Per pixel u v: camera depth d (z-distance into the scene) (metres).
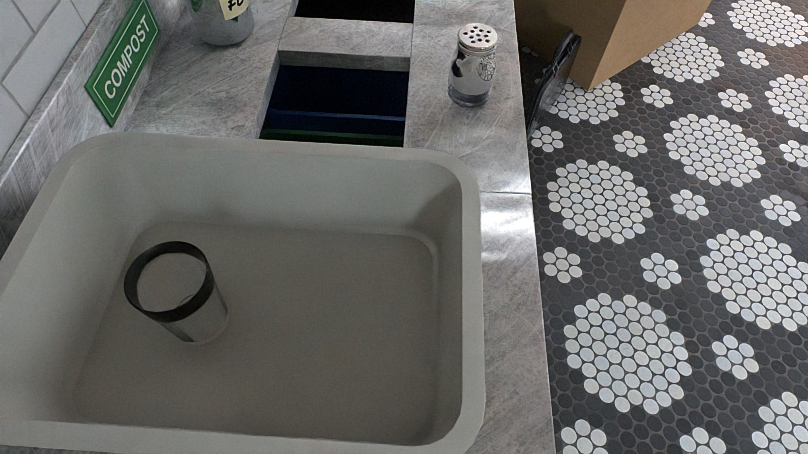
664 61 2.197
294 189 0.560
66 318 0.498
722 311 1.563
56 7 0.572
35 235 0.462
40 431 0.370
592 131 1.965
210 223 0.605
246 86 0.743
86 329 0.525
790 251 1.685
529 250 0.600
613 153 1.905
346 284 0.564
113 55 0.652
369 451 0.367
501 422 0.494
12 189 0.505
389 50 0.793
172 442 0.368
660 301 1.578
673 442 1.354
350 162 0.523
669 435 1.364
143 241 0.590
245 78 0.752
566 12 1.968
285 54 0.796
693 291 1.598
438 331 0.530
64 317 0.496
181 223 0.604
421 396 0.499
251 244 0.590
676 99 2.069
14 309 0.440
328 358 0.518
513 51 0.796
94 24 0.625
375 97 1.261
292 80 1.205
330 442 0.370
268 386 0.502
